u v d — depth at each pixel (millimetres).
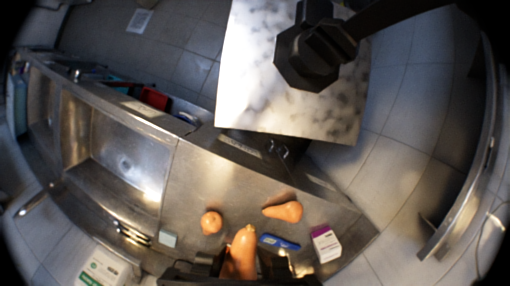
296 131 437
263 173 420
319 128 437
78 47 740
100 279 202
